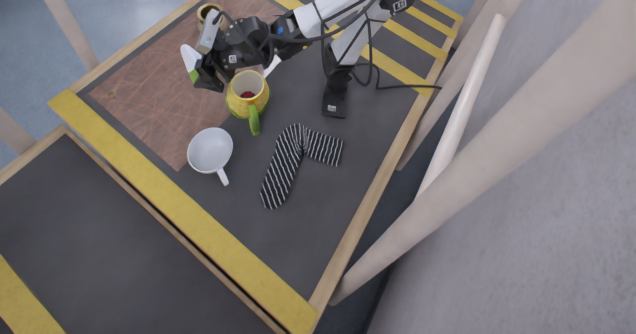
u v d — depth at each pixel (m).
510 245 0.519
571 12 0.819
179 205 0.787
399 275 1.078
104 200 0.857
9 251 0.771
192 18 1.112
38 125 1.413
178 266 0.799
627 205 0.341
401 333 0.779
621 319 0.284
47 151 0.905
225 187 0.824
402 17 1.677
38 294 0.735
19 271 0.753
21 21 1.694
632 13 0.158
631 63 0.168
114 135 0.859
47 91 1.503
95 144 0.840
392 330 0.853
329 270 0.756
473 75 0.566
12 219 0.807
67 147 0.918
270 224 0.791
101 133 0.857
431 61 1.344
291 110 0.970
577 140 0.494
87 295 0.746
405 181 1.496
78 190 0.862
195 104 0.937
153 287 0.770
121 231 0.824
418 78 1.102
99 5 1.820
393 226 0.460
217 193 0.814
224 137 0.872
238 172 0.849
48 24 1.706
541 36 0.959
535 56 0.913
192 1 1.160
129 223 0.836
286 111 0.966
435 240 0.905
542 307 0.381
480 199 0.745
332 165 0.893
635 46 0.162
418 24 1.664
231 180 0.836
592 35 0.177
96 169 0.897
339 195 0.851
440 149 0.480
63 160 0.898
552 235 0.433
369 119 0.989
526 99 0.222
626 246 0.317
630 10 0.159
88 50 0.930
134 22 1.788
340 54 0.899
